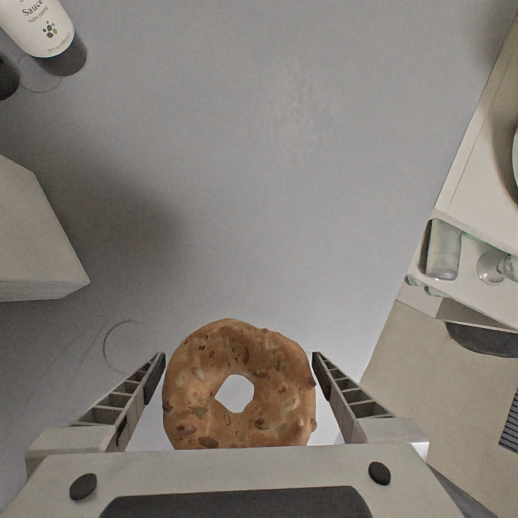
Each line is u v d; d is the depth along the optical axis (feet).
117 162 1.042
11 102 1.037
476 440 3.441
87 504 0.221
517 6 1.228
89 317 0.980
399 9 1.187
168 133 1.066
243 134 1.085
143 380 0.428
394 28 1.177
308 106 1.115
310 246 1.059
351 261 1.064
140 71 1.083
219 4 1.134
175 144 1.063
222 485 0.239
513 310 2.248
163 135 1.064
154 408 0.965
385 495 0.236
